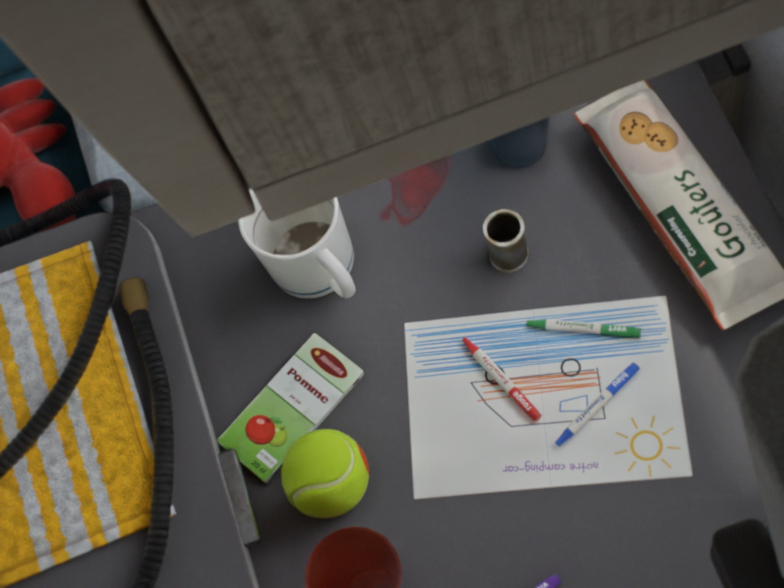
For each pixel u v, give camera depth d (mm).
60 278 1189
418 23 251
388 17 246
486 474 1082
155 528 1070
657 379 1091
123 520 1092
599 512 1057
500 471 1081
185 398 1130
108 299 1154
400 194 1195
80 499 1105
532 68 275
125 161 262
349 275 1094
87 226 1211
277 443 1115
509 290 1142
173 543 1082
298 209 293
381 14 245
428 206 1186
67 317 1173
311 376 1133
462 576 1054
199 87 247
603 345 1109
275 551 1086
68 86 238
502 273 1149
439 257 1165
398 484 1091
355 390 1129
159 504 1076
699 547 1035
